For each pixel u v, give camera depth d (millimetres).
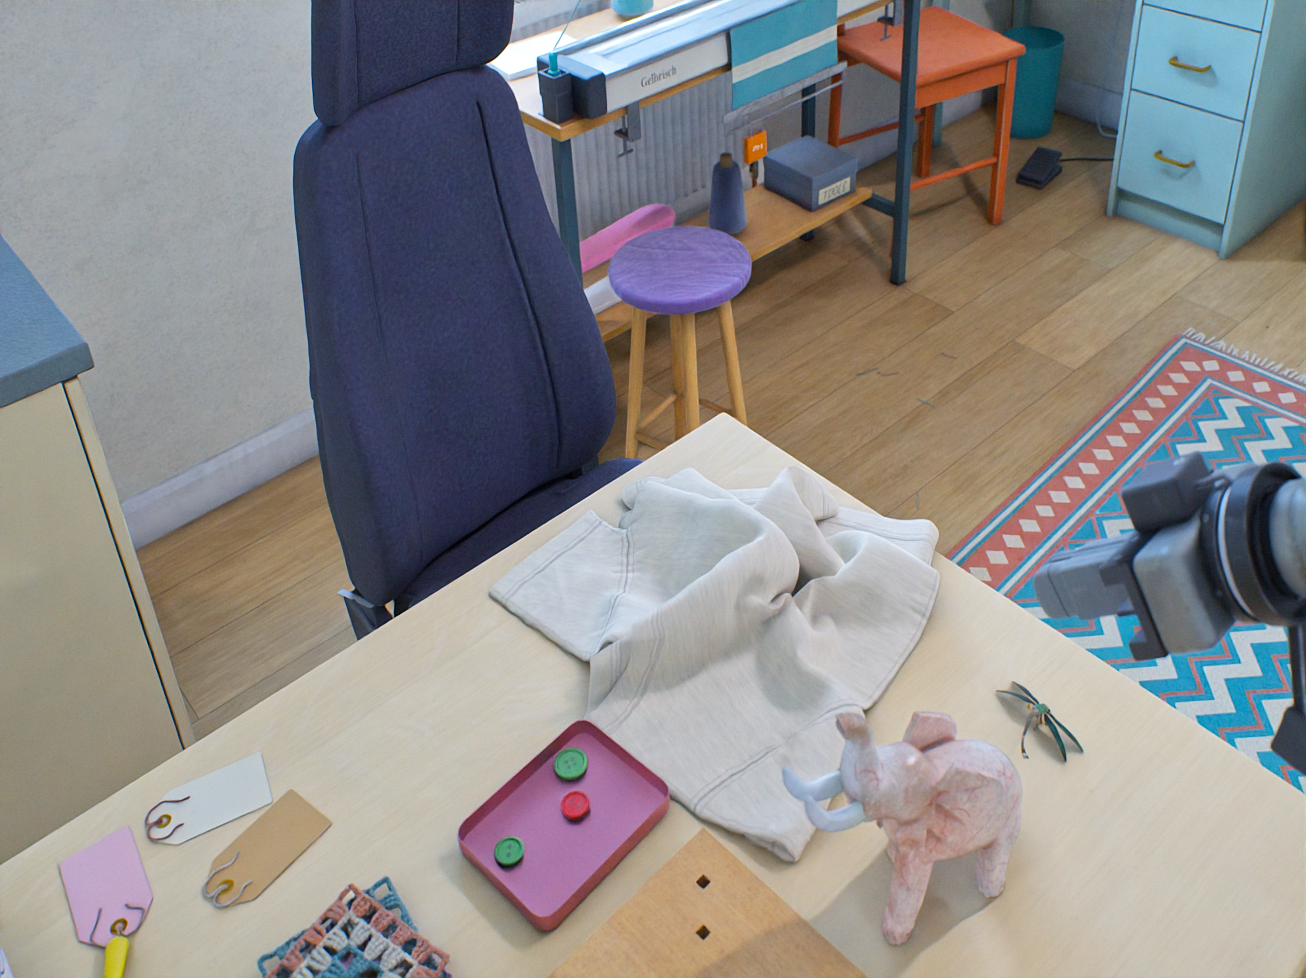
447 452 1768
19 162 2242
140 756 1632
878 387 2956
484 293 1753
